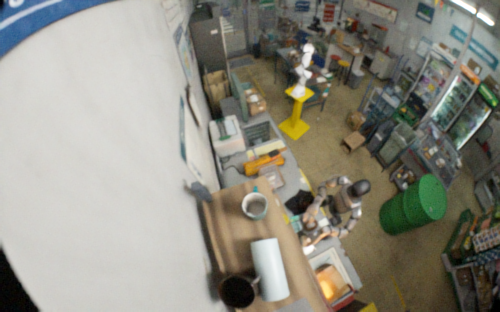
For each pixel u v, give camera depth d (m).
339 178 1.180
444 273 0.783
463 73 1.515
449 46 1.898
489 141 1.944
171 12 0.844
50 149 0.067
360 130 2.633
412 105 3.135
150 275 0.149
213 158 1.508
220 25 2.097
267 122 1.991
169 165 0.438
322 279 0.754
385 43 3.859
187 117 0.863
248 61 4.796
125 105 0.265
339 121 3.087
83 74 0.135
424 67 2.526
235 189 0.600
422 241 1.362
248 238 0.478
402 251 1.376
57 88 0.083
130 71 0.301
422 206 1.065
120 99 0.247
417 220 1.125
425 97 2.926
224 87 2.324
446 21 1.673
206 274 0.339
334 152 2.618
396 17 3.062
